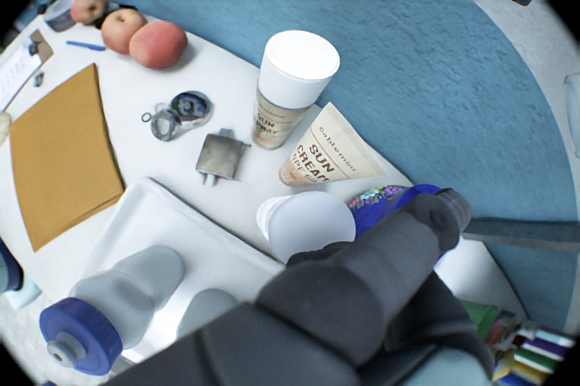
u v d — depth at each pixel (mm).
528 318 434
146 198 227
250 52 257
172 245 234
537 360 299
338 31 158
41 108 181
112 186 213
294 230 116
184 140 248
